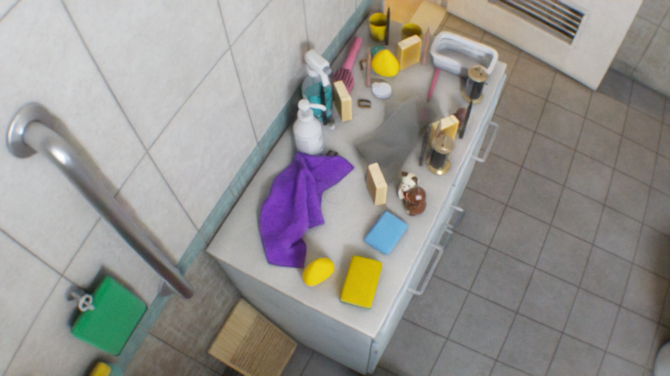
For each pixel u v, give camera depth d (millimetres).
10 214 597
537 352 1833
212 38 883
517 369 1807
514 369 1808
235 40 956
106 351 895
